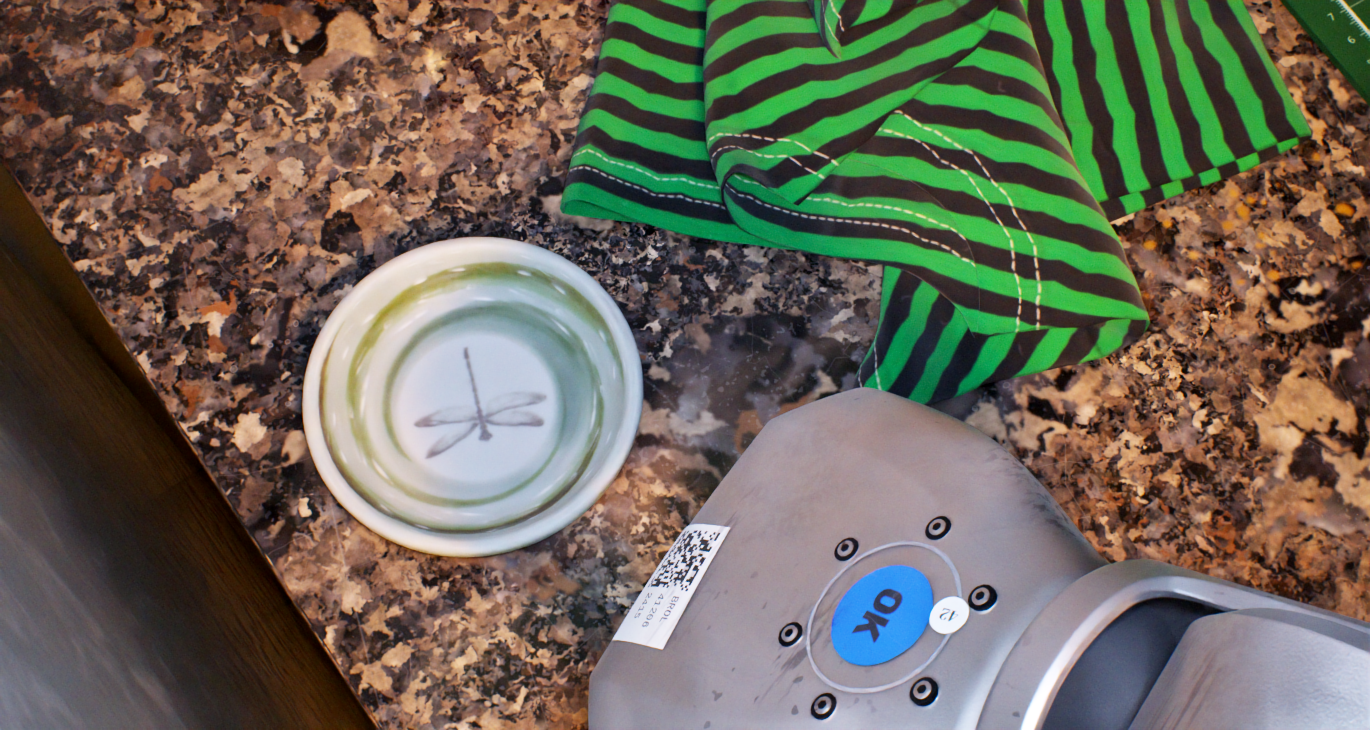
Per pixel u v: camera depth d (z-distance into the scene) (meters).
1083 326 0.505
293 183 0.538
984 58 0.523
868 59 0.533
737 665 0.278
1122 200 0.532
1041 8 0.544
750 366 0.514
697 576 0.297
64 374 0.792
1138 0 0.541
